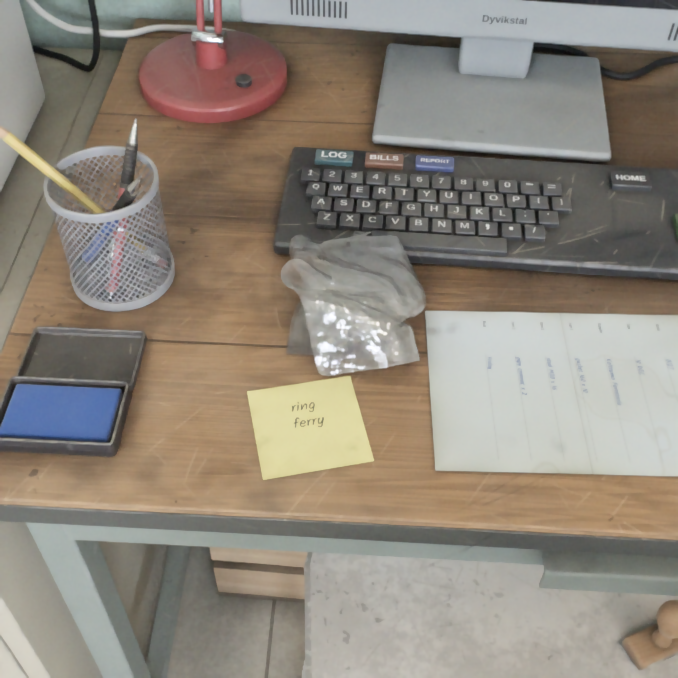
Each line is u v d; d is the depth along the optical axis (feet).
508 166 2.584
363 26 2.678
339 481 1.922
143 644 4.095
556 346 2.183
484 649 2.716
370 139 2.750
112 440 1.926
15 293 2.479
